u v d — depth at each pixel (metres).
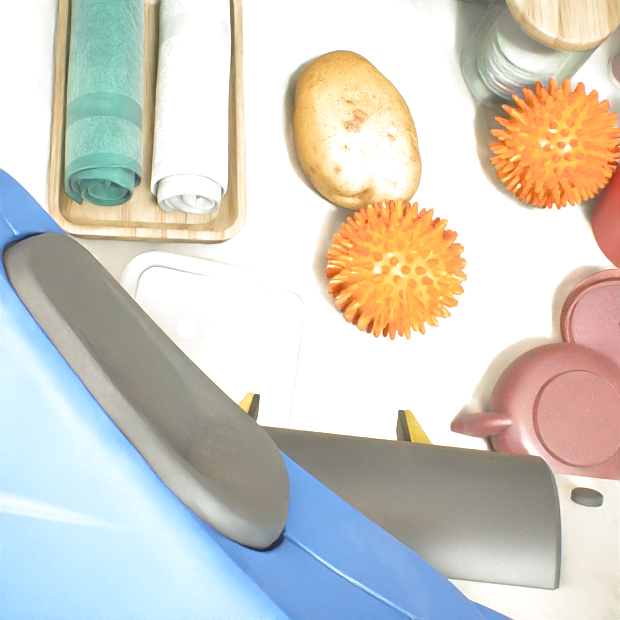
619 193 0.662
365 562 0.084
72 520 0.067
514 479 0.158
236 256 0.657
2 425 0.068
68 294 0.078
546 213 0.719
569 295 0.672
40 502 0.067
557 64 0.710
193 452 0.079
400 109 0.639
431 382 0.655
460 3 0.767
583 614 0.144
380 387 0.646
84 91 0.618
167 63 0.642
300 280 0.596
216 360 0.569
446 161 0.716
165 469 0.069
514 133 0.669
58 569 0.066
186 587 0.065
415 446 0.165
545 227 0.714
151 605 0.065
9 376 0.068
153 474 0.068
